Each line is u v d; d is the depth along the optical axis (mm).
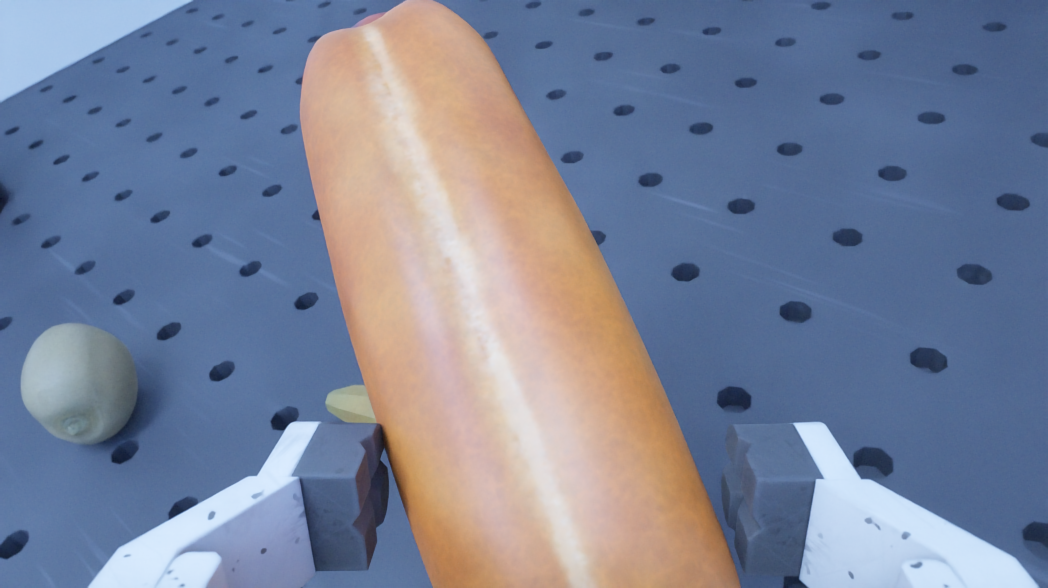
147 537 91
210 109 531
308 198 419
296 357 327
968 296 278
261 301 360
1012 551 210
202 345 345
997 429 238
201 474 290
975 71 386
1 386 353
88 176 498
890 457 239
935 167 334
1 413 339
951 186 323
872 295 288
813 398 260
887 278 292
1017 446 232
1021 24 404
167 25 682
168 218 434
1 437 328
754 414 260
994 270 285
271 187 438
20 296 406
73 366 286
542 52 492
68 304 391
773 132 377
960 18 420
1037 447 231
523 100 451
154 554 88
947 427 242
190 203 441
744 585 219
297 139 472
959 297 279
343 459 108
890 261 299
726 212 340
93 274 407
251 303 361
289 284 366
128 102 570
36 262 428
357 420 278
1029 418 238
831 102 396
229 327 351
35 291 406
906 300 283
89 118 563
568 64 473
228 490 101
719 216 339
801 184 344
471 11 565
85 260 419
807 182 344
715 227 334
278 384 317
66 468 306
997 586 80
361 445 111
